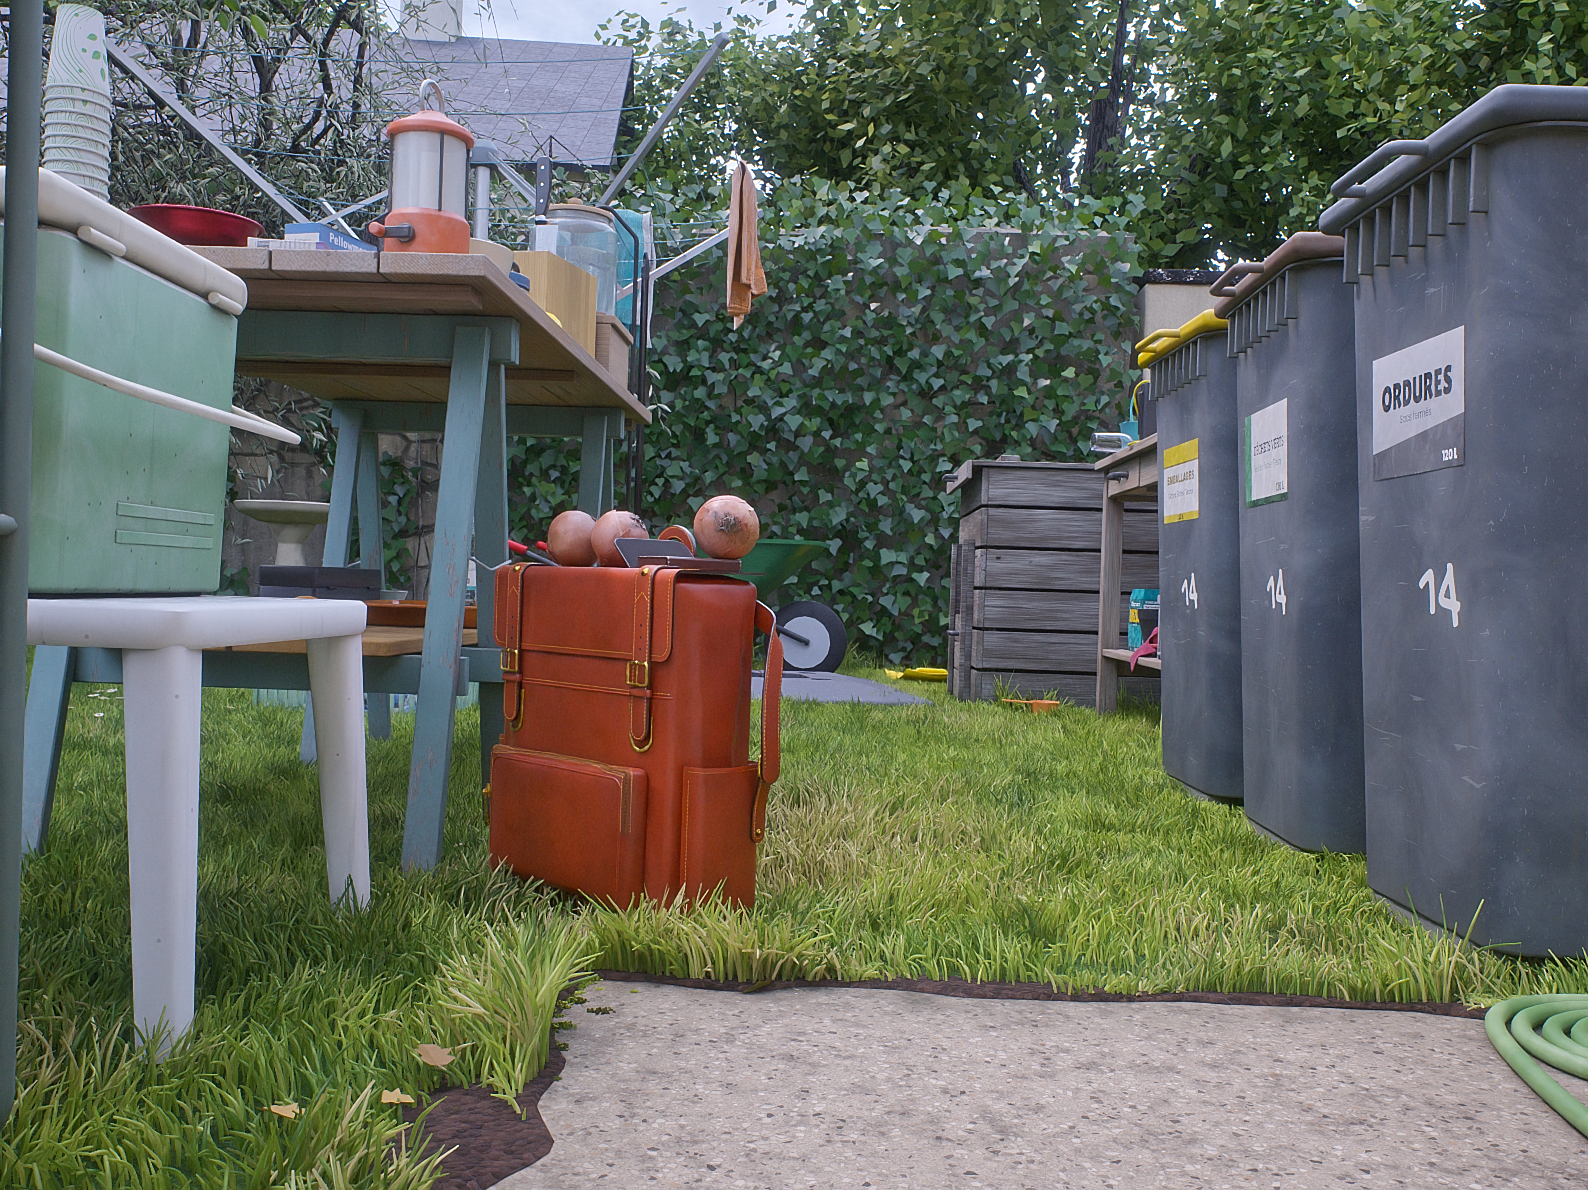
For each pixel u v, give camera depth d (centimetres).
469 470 183.6
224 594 677.6
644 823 152.6
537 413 286.8
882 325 658.8
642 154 384.9
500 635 173.1
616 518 169.4
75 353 116.2
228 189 690.1
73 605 109.0
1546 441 142.3
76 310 115.9
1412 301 163.6
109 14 784.0
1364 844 201.4
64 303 114.3
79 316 116.5
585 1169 90.8
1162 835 207.7
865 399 658.8
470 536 182.9
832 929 148.4
